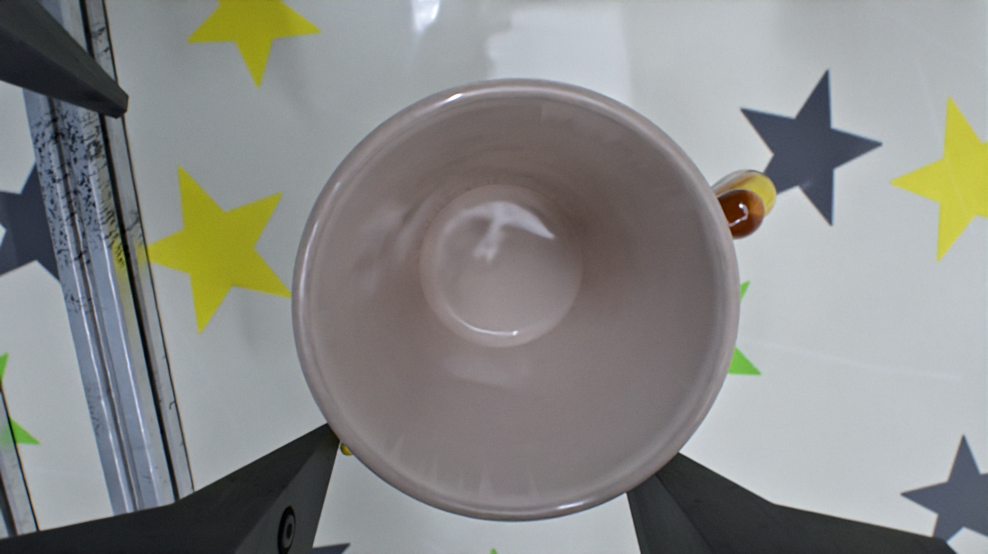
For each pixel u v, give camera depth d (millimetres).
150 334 188
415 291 175
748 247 196
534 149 125
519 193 185
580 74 186
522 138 115
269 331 197
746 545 76
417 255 180
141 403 180
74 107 163
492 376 162
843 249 198
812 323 202
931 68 188
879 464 211
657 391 109
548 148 121
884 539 77
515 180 172
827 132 191
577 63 185
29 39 75
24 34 74
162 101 183
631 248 135
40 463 202
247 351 197
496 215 187
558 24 183
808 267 198
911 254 199
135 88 182
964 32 186
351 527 209
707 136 190
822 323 202
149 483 183
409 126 86
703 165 191
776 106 189
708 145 190
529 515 97
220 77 182
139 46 180
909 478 213
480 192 184
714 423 207
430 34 182
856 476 212
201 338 196
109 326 174
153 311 191
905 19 185
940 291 201
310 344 91
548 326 191
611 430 113
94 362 176
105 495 205
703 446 208
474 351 181
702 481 97
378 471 95
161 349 193
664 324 117
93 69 87
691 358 102
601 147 104
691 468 103
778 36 185
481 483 104
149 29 179
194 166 187
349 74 184
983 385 208
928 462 212
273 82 183
